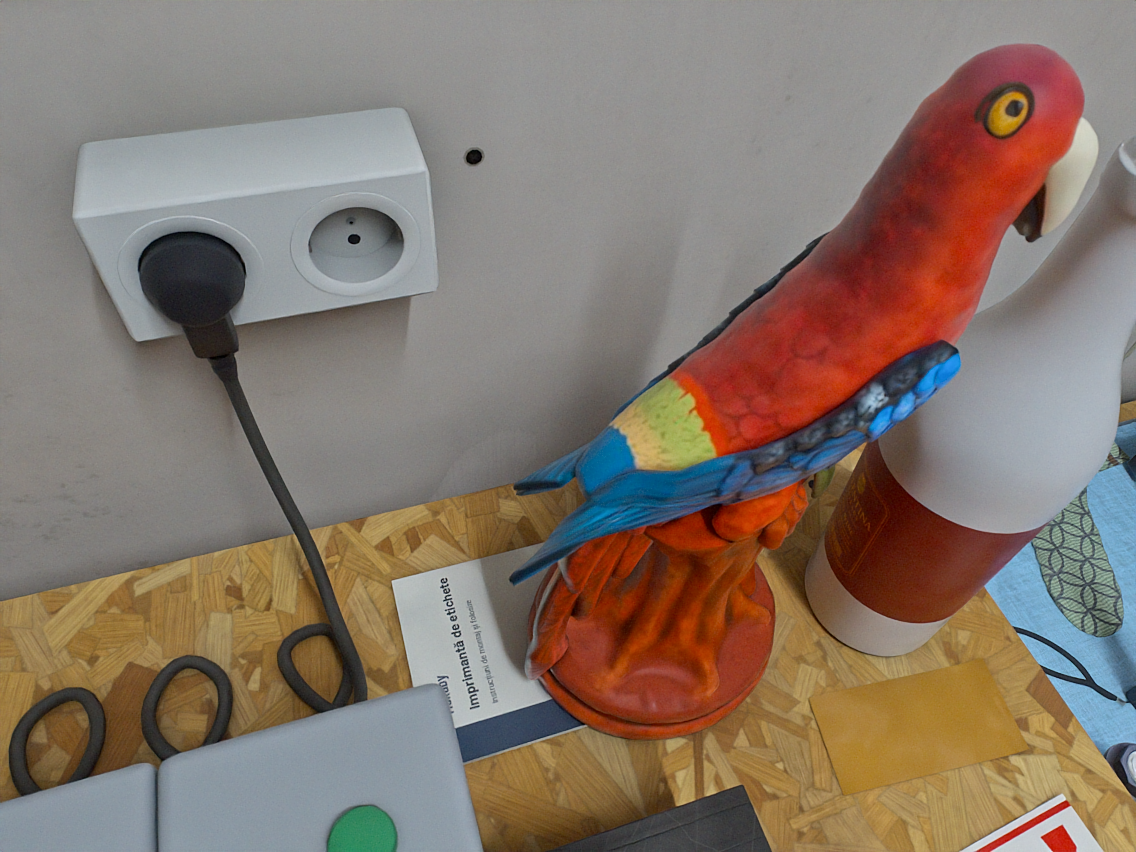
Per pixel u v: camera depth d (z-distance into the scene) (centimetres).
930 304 24.2
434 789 22.6
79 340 38.4
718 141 41.3
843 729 41.1
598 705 38.4
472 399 50.5
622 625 38.9
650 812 38.2
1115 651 62.0
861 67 40.5
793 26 37.6
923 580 36.8
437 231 40.1
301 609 43.7
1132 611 64.3
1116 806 39.5
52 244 34.4
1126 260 25.5
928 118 22.2
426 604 43.9
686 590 35.7
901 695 42.4
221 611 43.4
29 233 33.8
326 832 21.8
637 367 53.2
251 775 22.6
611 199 41.9
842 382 25.7
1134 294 26.3
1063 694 59.6
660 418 27.2
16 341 37.4
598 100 37.3
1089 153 21.5
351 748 23.2
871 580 38.9
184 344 40.5
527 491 30.2
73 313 37.3
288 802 22.2
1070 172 21.8
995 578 65.5
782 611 45.1
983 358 30.1
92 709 39.1
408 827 22.0
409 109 34.8
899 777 39.7
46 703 39.2
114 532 49.5
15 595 51.1
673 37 36.1
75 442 43.1
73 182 32.8
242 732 39.5
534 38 34.2
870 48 39.8
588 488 27.9
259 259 32.6
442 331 45.3
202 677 41.1
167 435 44.8
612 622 39.3
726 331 28.1
